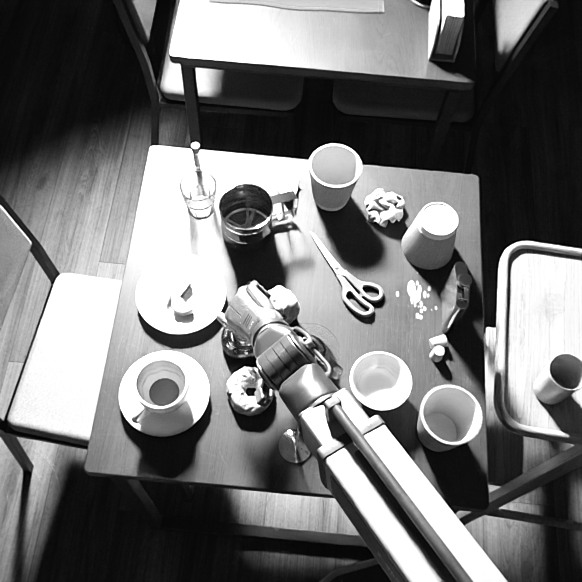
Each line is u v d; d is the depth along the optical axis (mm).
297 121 2585
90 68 2657
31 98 2590
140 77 2647
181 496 2023
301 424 1011
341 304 1458
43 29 2728
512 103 2652
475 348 1427
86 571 1933
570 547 2000
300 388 1029
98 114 2570
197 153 1524
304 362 1064
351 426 938
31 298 2262
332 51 1739
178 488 1879
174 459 1316
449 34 1677
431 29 1733
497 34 1936
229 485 1300
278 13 1785
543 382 1358
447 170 2517
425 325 1444
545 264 1536
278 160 1600
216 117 2581
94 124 2551
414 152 2545
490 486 2063
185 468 1310
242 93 2045
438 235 1406
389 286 1478
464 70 1727
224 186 1567
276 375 1064
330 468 941
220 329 1426
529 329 1472
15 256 1586
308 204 1555
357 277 1485
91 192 2433
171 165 1585
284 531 1962
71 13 2767
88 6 2785
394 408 1370
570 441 1377
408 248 1486
